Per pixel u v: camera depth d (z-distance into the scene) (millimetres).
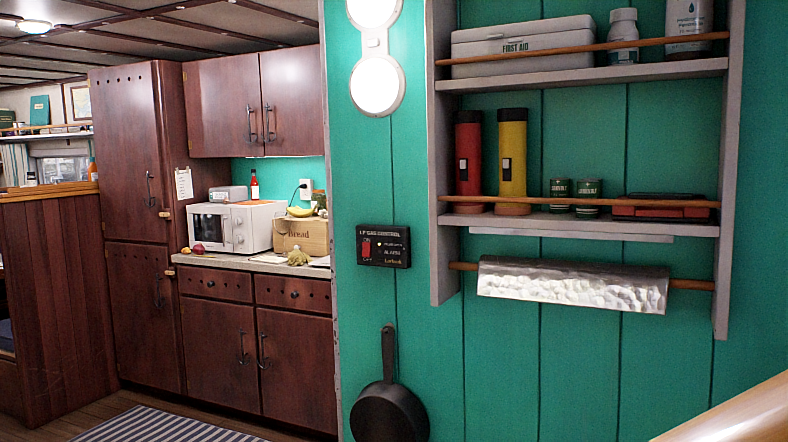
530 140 977
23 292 2847
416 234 1108
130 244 3112
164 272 3010
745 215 840
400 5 1045
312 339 2591
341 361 1240
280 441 2737
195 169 3083
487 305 1058
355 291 1196
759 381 862
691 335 899
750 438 171
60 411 3045
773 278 835
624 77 803
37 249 2903
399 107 1087
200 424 2919
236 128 2823
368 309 1187
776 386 182
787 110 797
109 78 3001
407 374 1164
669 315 910
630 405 959
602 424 987
